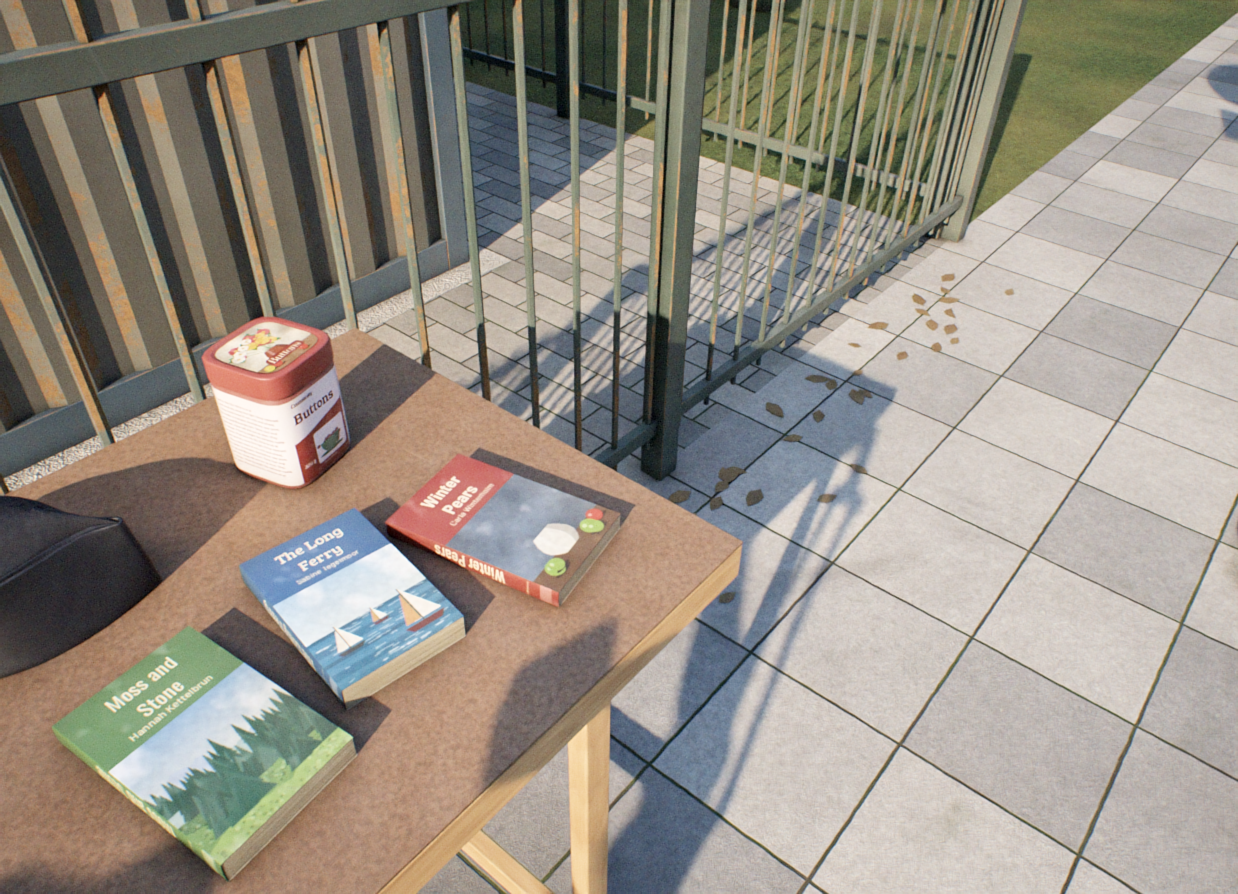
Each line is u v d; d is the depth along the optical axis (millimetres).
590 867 970
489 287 2722
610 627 776
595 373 2390
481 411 1005
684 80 1526
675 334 1846
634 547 851
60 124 1809
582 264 2854
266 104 2119
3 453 1975
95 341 2052
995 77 2744
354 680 696
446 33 2426
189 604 779
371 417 990
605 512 859
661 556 843
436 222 2701
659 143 1590
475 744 684
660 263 1752
